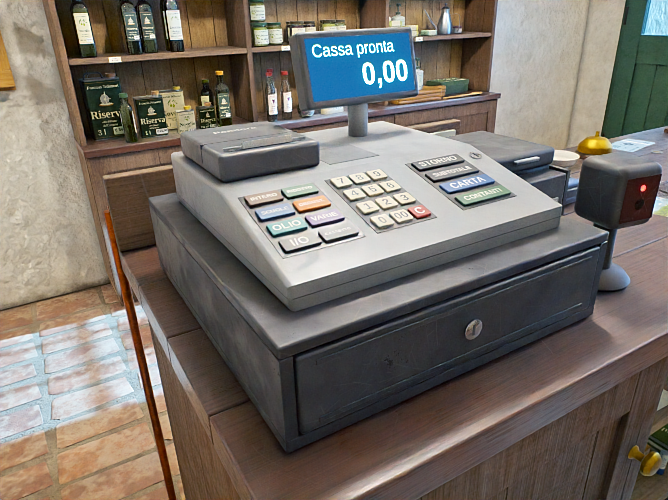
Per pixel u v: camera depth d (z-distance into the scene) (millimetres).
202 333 611
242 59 2468
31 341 2250
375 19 2774
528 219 557
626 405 627
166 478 1055
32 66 2219
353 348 428
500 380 521
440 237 505
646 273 716
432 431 462
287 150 573
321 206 520
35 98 2265
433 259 504
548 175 793
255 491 409
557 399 510
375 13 2762
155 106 2269
